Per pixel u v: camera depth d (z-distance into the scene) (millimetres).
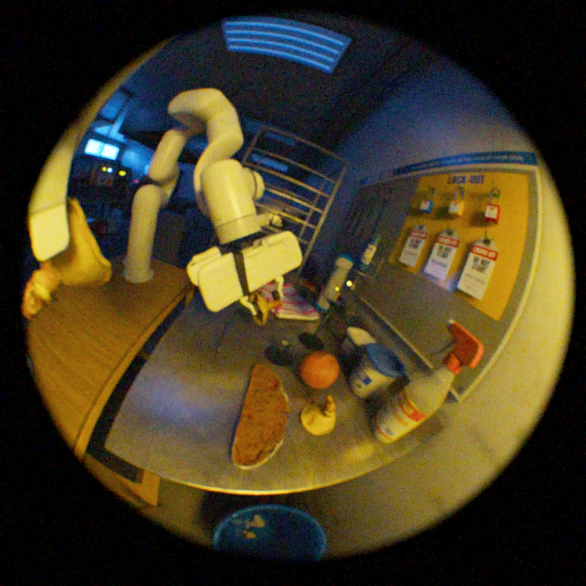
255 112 1784
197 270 224
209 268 224
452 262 275
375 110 885
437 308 298
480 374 146
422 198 399
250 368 272
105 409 241
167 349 215
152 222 364
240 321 390
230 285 249
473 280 214
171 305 427
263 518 214
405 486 124
